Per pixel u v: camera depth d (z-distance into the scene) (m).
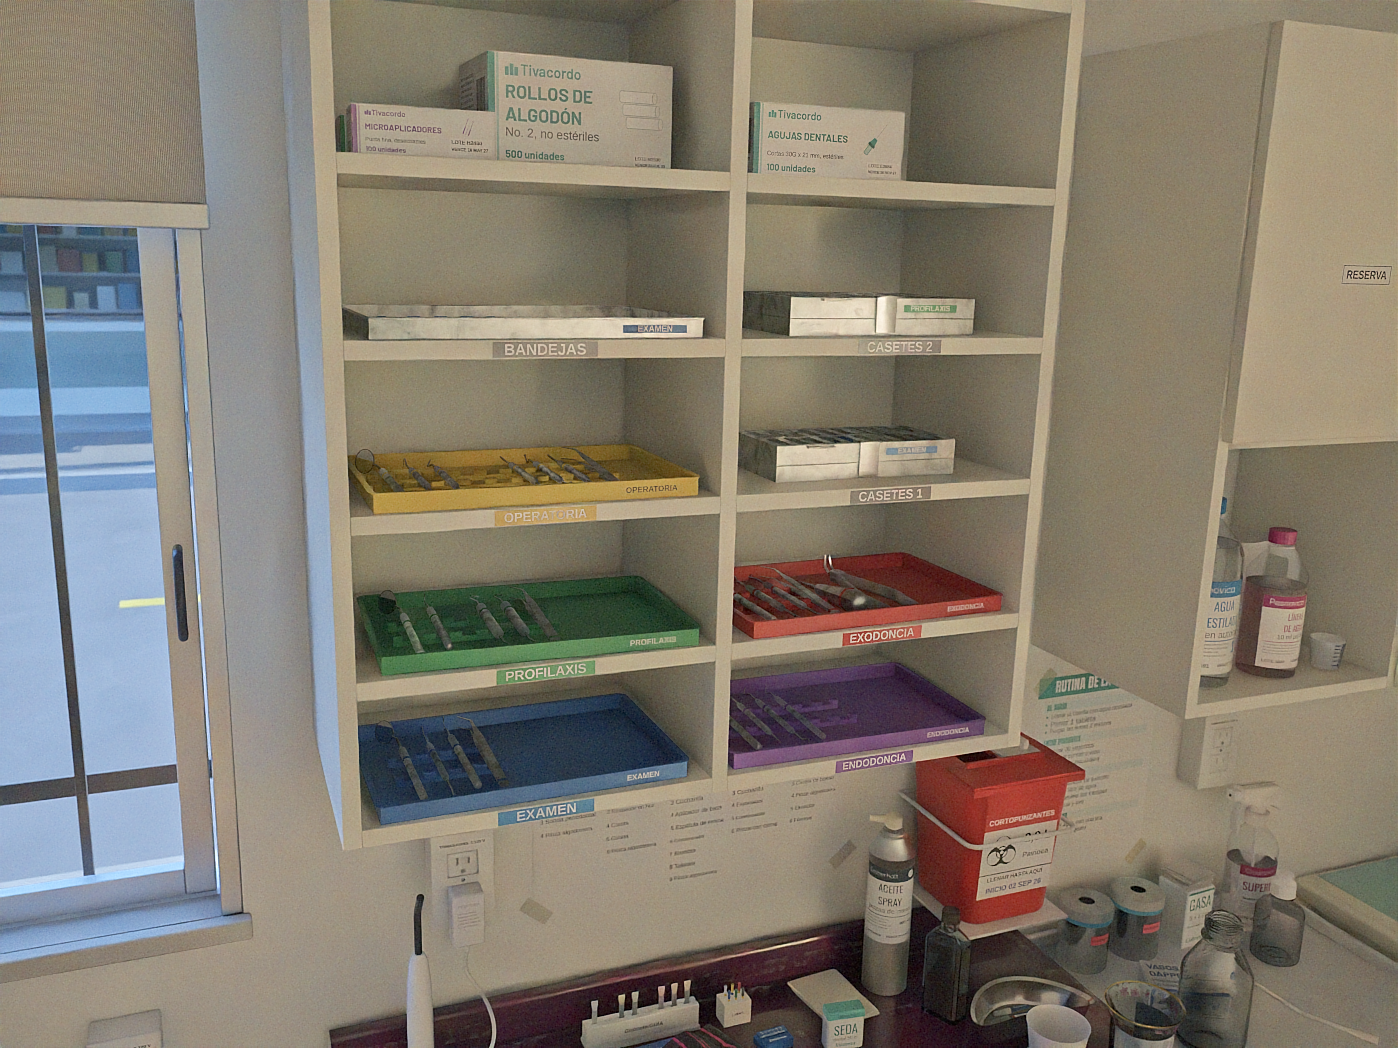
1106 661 1.505
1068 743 1.705
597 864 1.460
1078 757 1.718
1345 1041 1.543
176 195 1.096
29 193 1.053
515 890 1.426
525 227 1.258
